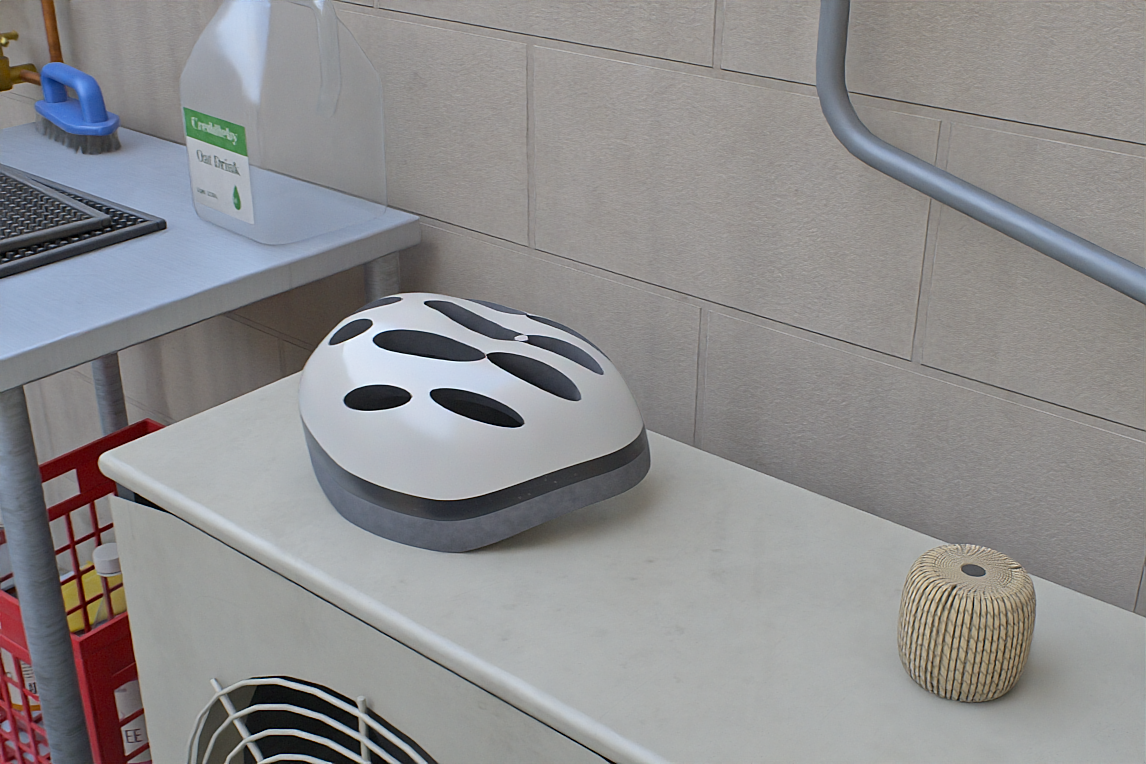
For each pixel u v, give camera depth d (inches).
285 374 65.35
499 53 49.57
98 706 51.87
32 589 45.28
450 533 36.40
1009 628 30.03
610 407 36.89
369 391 37.26
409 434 36.10
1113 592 40.75
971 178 39.32
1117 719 30.61
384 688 35.51
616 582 35.44
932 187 37.76
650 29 44.89
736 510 38.74
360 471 37.07
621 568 36.03
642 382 50.38
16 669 54.58
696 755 29.48
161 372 72.90
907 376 42.91
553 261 51.28
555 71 48.13
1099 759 29.42
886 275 42.19
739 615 34.14
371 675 35.72
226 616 39.80
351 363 37.39
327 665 37.00
